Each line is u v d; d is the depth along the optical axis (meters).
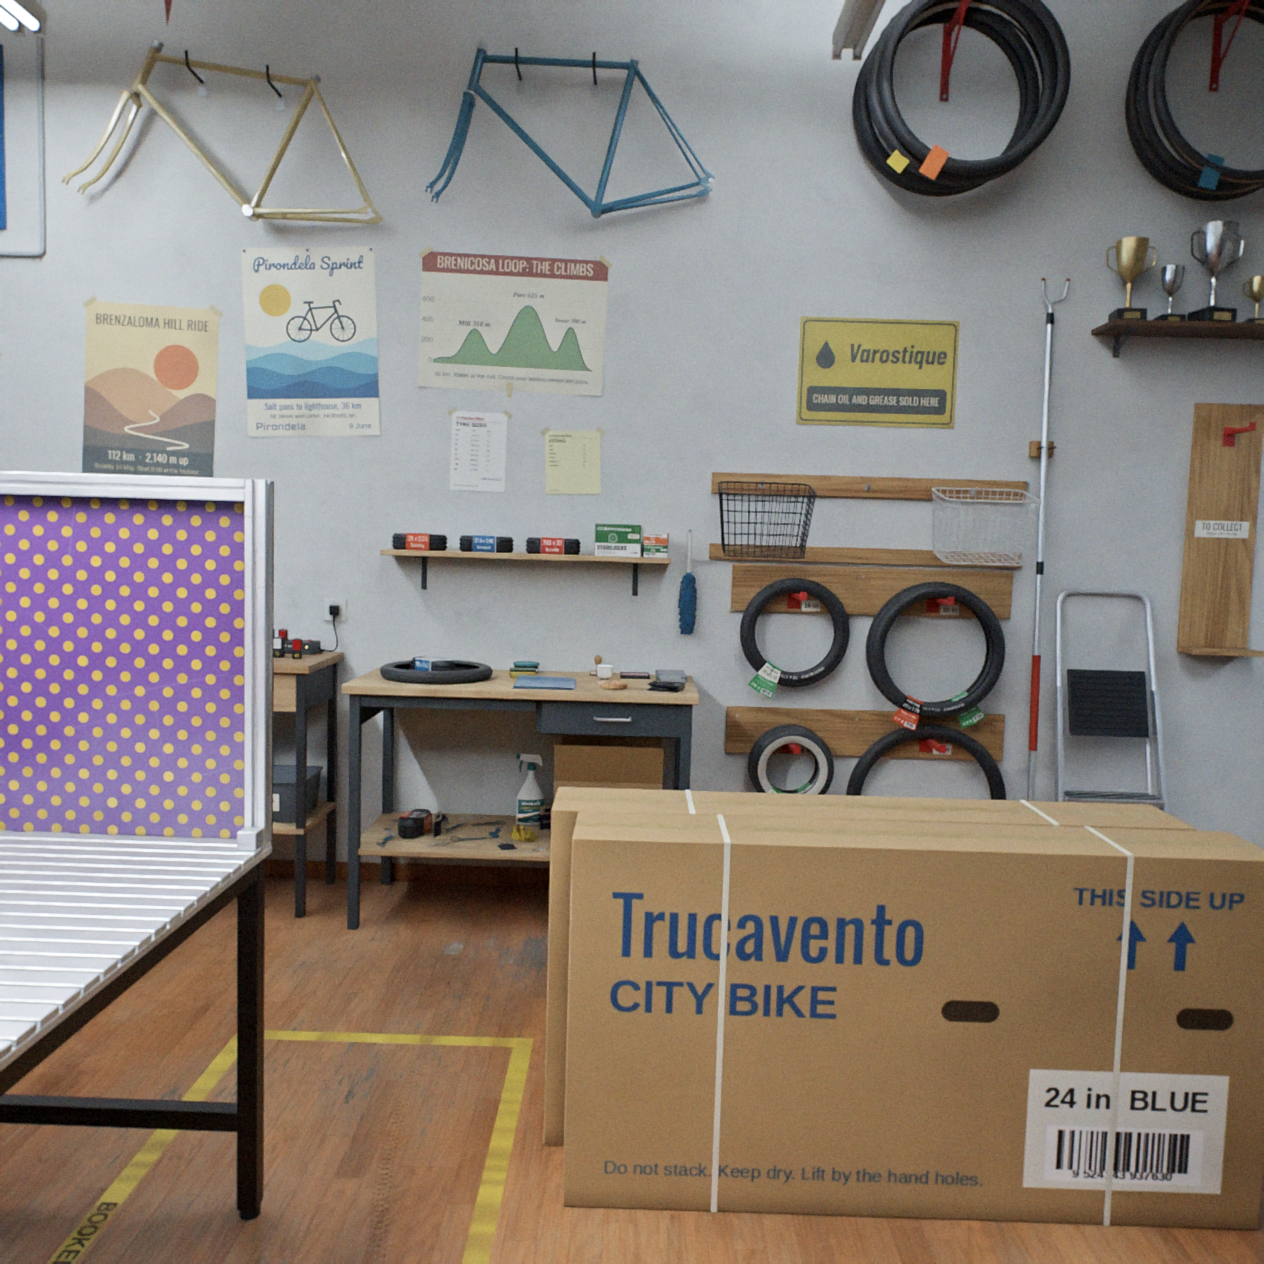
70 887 1.809
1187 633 4.115
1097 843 2.218
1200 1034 2.167
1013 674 4.152
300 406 4.088
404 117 4.000
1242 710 4.157
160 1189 2.225
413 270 4.045
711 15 3.963
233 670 2.095
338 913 3.854
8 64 3.996
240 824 2.120
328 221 3.980
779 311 4.047
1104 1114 2.182
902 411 4.070
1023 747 4.175
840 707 4.167
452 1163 2.346
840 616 4.053
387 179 4.019
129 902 1.745
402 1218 2.154
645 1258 2.056
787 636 4.146
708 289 4.043
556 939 2.386
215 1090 2.621
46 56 3.992
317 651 4.066
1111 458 4.083
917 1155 2.191
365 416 4.088
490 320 4.057
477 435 4.090
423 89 3.992
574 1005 2.169
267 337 4.068
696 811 2.379
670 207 4.019
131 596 2.088
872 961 2.159
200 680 2.098
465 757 4.194
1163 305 4.035
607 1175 2.198
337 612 4.120
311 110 4.001
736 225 4.023
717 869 2.145
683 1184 2.199
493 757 4.193
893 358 4.054
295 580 4.143
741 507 4.073
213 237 4.041
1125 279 3.929
